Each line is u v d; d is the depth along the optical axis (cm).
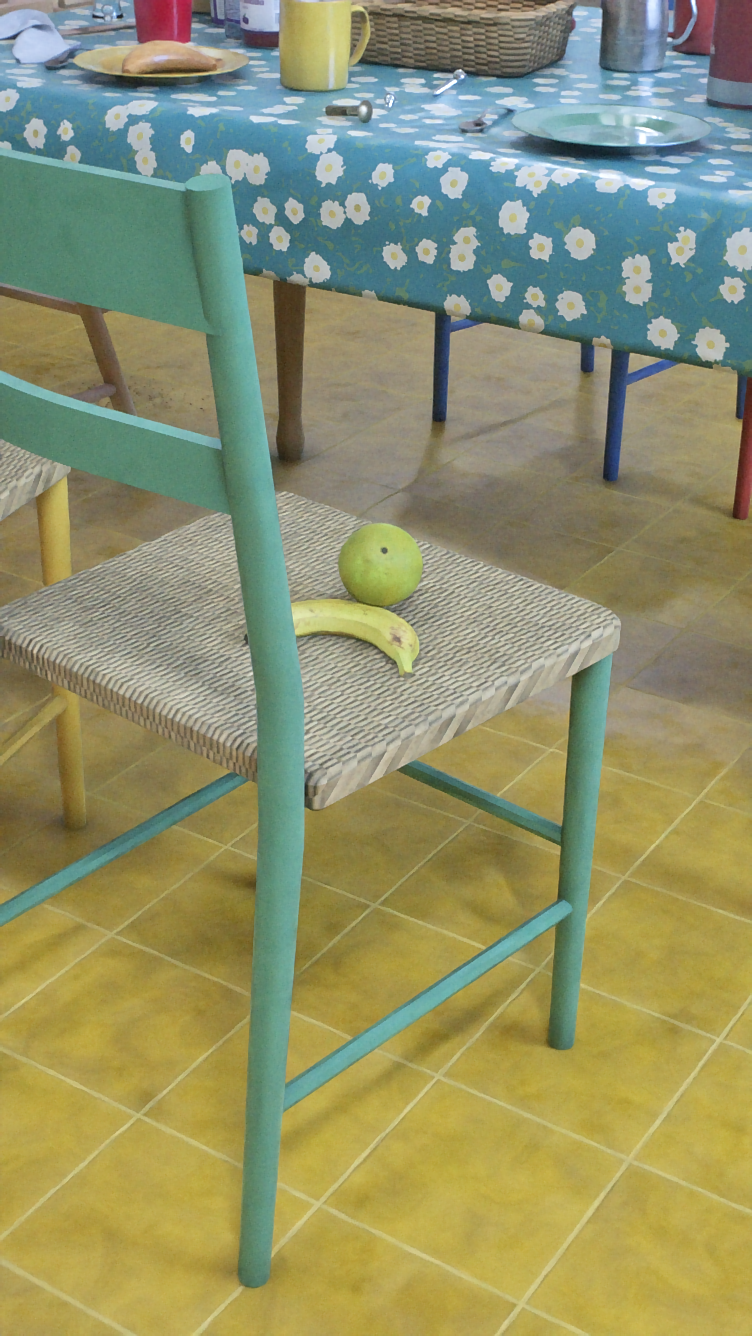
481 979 186.7
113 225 112.6
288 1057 175.5
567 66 221.0
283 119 188.5
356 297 396.2
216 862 204.4
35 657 150.7
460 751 226.8
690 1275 152.1
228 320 110.7
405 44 216.3
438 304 179.2
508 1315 148.0
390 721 140.2
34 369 350.6
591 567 275.5
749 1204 159.4
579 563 276.7
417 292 180.1
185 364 354.9
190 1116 168.0
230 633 152.8
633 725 233.4
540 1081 173.1
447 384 327.1
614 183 167.1
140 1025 179.3
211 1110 168.7
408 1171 162.2
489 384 347.8
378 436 322.4
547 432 325.7
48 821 211.2
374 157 178.5
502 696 146.4
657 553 280.4
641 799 217.7
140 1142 164.8
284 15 201.2
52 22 233.8
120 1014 180.7
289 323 300.0
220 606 157.3
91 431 124.2
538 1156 164.2
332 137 182.1
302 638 152.2
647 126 187.0
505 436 323.5
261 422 115.7
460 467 310.2
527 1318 147.8
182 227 109.6
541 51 216.6
